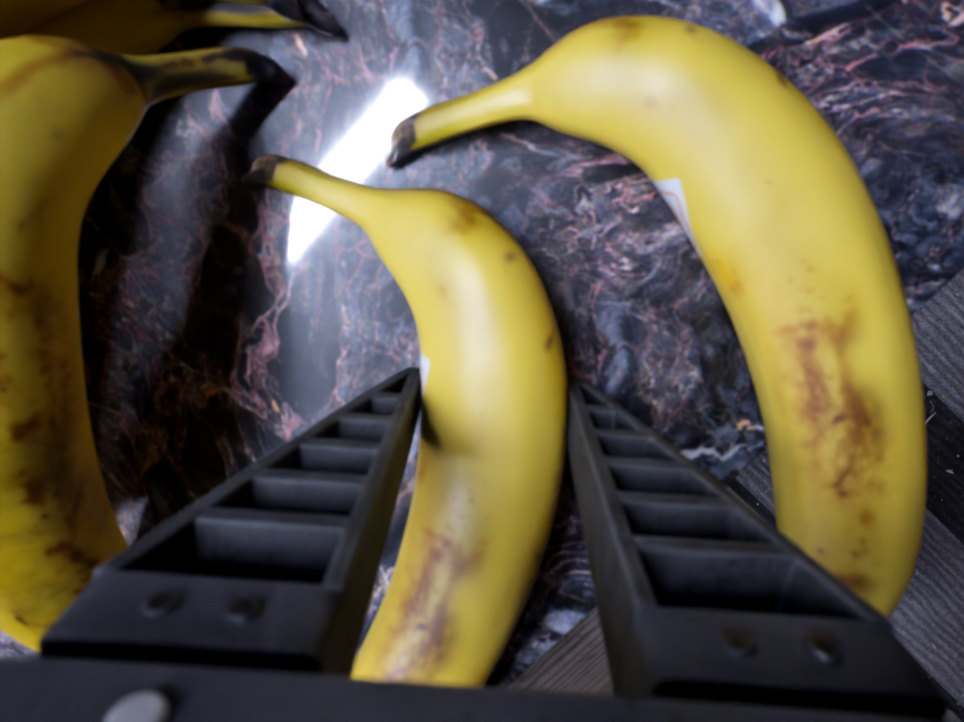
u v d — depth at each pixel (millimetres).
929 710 78
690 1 175
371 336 195
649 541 105
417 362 195
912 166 176
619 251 185
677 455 136
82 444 150
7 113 122
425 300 164
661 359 188
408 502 201
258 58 175
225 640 79
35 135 125
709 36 149
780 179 145
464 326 160
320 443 133
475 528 161
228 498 113
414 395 166
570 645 1001
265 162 182
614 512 113
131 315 201
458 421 162
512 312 158
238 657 79
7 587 149
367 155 188
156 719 63
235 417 202
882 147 176
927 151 175
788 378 155
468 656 165
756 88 144
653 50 148
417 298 166
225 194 193
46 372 136
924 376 898
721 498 120
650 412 191
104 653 80
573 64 155
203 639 79
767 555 103
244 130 190
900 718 69
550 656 1006
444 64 183
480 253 159
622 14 177
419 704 67
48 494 145
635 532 119
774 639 84
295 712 66
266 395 200
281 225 193
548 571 200
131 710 64
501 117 168
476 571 162
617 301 187
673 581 105
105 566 91
